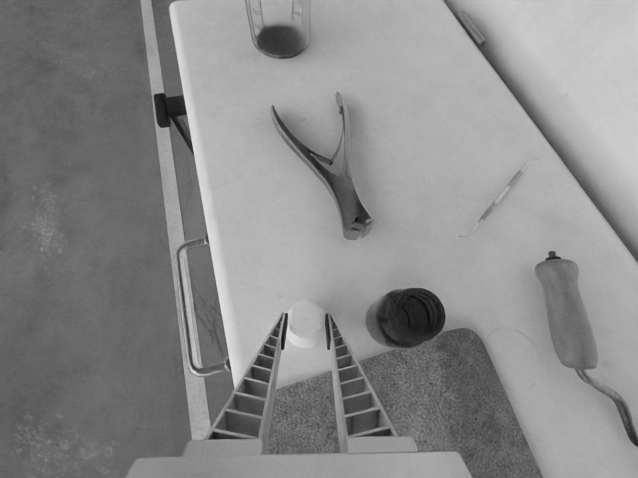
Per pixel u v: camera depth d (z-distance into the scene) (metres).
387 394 0.250
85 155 1.020
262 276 0.287
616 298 0.304
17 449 0.690
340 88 0.397
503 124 0.392
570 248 0.324
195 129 0.354
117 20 1.308
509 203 0.342
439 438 0.230
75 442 0.703
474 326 0.282
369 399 0.134
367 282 0.292
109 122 1.083
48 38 1.233
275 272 0.289
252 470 0.080
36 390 0.738
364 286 0.290
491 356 0.272
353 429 0.122
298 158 0.346
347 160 0.327
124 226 0.927
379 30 0.452
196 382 0.769
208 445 0.101
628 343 0.286
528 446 0.242
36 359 0.765
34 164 0.992
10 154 1.000
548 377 0.268
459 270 0.304
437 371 0.252
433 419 0.237
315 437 0.234
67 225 0.915
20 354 0.767
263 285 0.283
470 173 0.355
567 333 0.260
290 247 0.301
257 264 0.291
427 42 0.449
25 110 1.078
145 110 1.117
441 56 0.438
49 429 0.709
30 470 0.676
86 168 1.000
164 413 0.738
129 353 0.786
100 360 0.775
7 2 1.303
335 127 0.369
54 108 1.091
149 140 1.064
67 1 1.335
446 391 0.245
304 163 0.343
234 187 0.324
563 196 0.351
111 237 0.910
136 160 1.027
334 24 0.450
